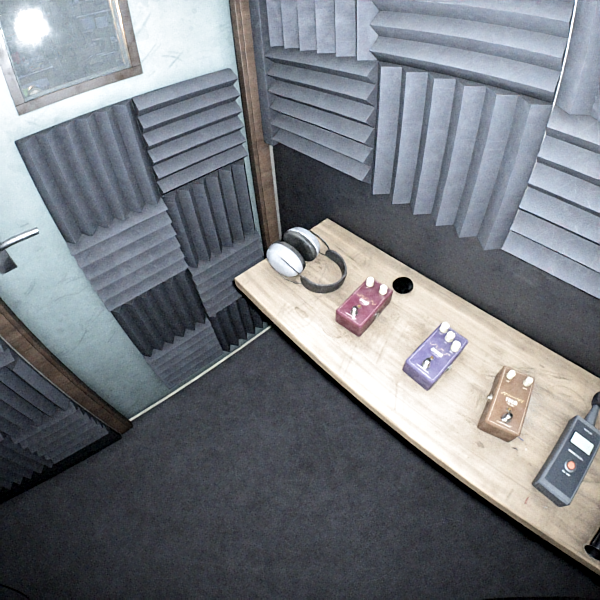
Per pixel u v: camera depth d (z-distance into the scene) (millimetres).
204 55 798
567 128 370
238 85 901
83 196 708
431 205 644
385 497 824
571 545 226
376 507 798
